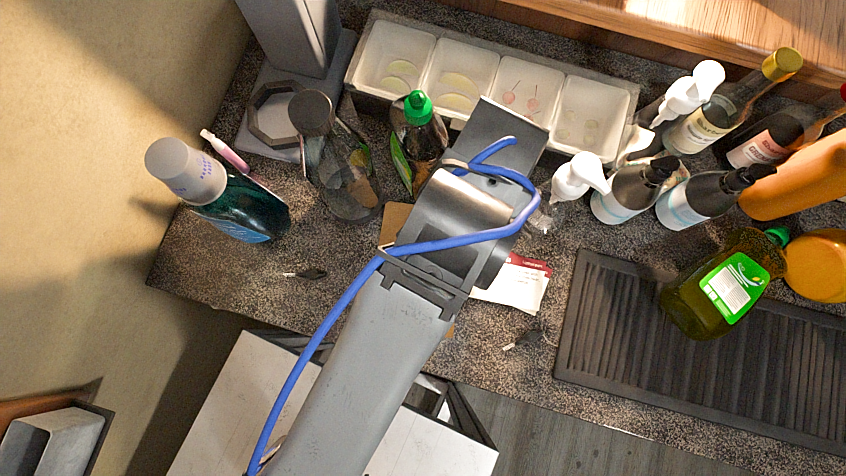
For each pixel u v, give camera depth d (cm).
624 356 64.0
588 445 148.1
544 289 66.5
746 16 58.7
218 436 67.7
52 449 48.3
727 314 58.1
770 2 59.2
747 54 58.9
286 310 65.7
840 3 59.3
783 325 65.3
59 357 54.8
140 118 56.6
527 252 67.8
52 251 49.5
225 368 69.7
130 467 77.2
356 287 24.1
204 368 94.1
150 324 71.2
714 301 58.3
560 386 64.0
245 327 109.4
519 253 67.8
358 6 76.1
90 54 47.1
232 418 68.2
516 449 147.6
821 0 59.3
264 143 68.2
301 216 68.5
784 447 62.6
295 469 26.0
